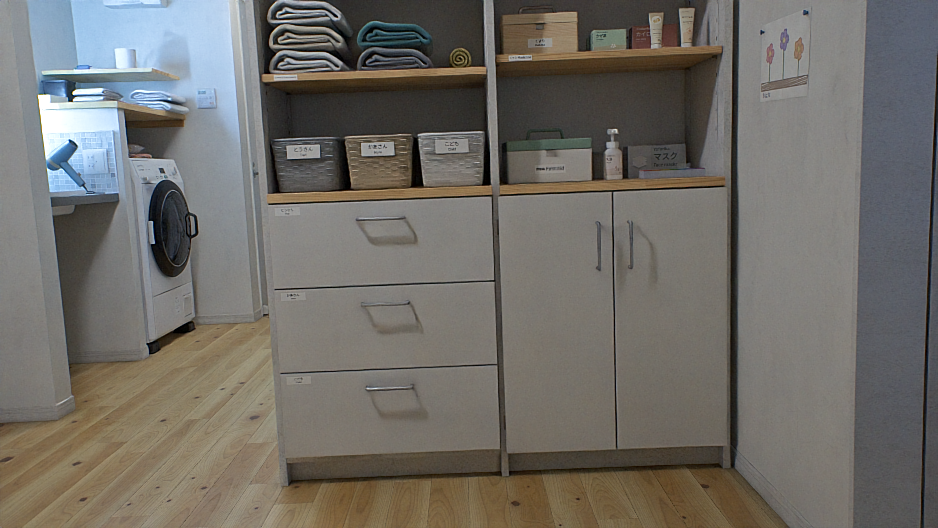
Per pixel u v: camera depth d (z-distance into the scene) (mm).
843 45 1553
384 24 2136
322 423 2217
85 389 3414
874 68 1465
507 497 2119
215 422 2874
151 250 4049
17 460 2575
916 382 1543
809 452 1780
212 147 4685
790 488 1895
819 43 1654
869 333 1529
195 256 4768
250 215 4843
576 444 2232
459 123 2494
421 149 2175
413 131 2496
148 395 3275
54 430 2867
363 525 1987
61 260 3858
